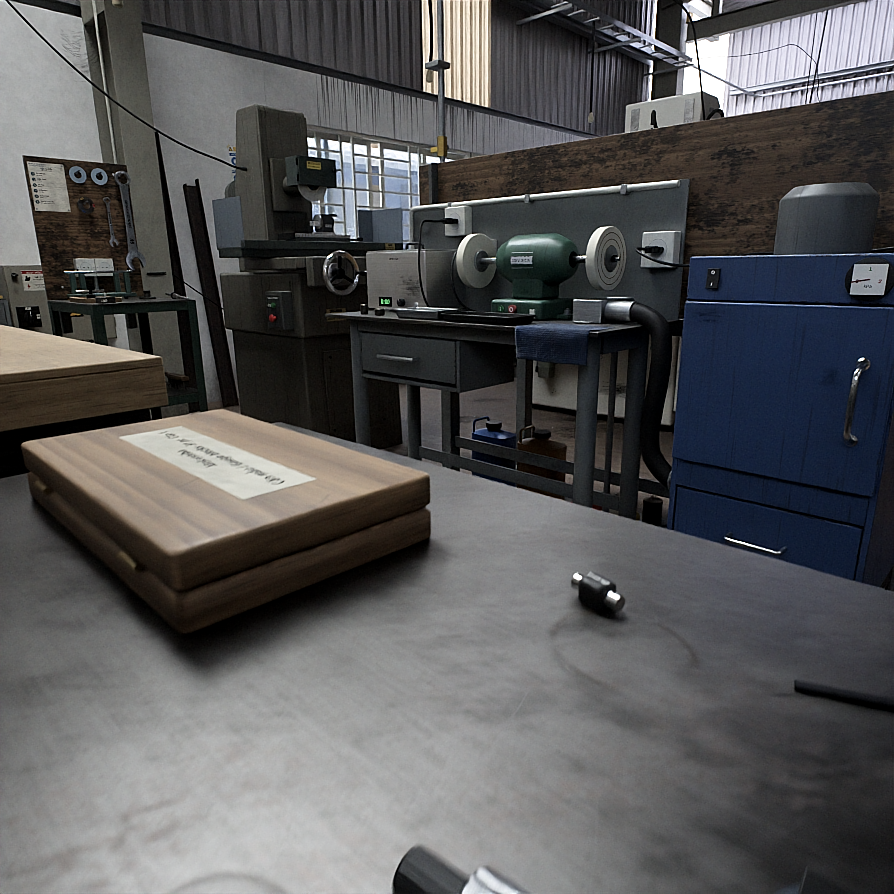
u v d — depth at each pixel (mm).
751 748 192
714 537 1299
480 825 167
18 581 301
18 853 160
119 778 184
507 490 414
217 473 337
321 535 291
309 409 3249
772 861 156
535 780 181
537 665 233
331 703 214
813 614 264
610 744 194
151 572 270
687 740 195
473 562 314
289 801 175
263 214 3450
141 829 167
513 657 238
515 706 211
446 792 177
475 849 160
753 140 1453
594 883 151
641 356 1608
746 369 1174
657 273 1624
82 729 203
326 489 311
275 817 170
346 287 3224
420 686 222
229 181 4752
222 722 206
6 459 549
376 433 3586
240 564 264
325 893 149
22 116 3790
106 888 151
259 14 4857
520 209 1865
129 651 245
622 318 1520
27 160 2924
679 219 1559
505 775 183
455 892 133
